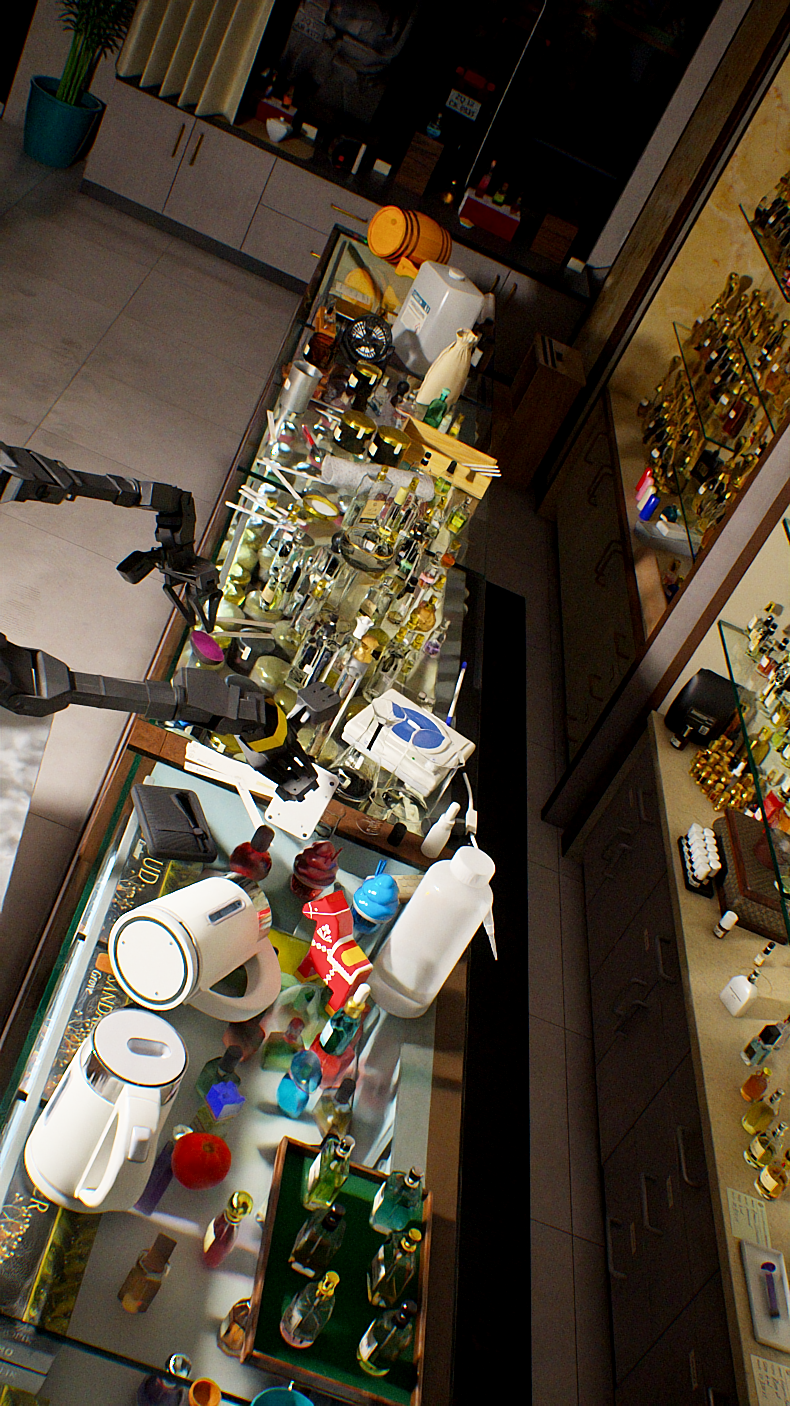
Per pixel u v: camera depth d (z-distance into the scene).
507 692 4.878
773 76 5.316
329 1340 1.643
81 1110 1.589
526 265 6.871
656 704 4.030
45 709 1.875
